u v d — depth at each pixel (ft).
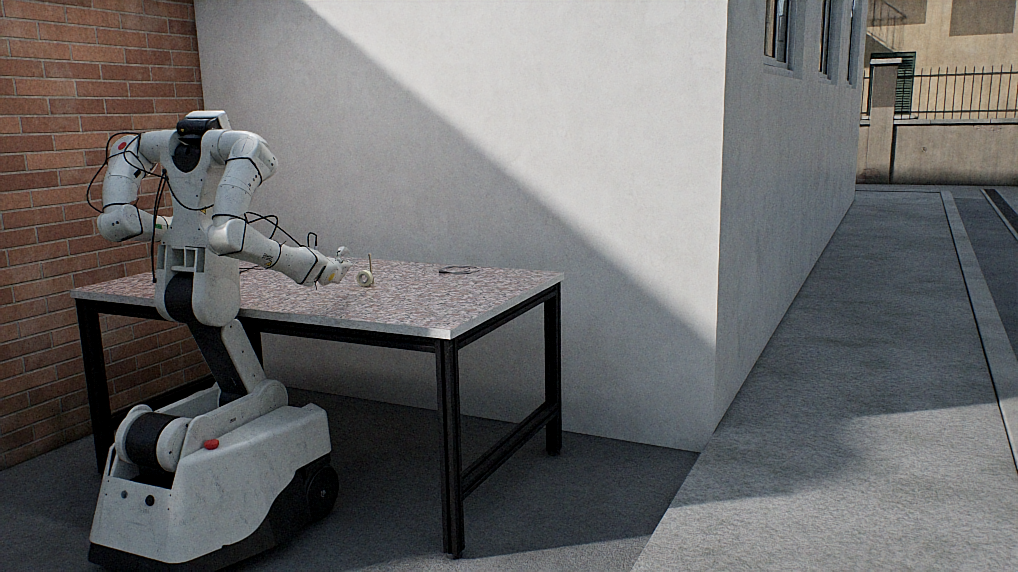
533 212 10.791
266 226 12.792
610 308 10.592
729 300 10.706
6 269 10.211
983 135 41.118
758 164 11.992
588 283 10.655
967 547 7.594
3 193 10.110
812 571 7.240
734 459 9.533
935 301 16.829
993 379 12.013
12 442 10.445
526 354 11.258
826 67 22.778
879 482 8.903
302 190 12.352
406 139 11.401
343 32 11.496
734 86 9.971
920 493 8.641
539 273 9.978
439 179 11.301
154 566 7.468
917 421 10.572
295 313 8.225
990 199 35.543
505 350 11.388
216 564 7.597
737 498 8.593
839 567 7.296
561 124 10.384
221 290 7.954
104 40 11.203
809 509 8.337
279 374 13.288
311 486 8.631
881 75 42.365
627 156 10.099
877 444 9.885
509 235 11.009
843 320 15.501
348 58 11.545
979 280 18.466
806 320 15.549
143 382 12.180
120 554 7.644
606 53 9.959
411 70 11.153
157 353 12.371
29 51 10.280
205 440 7.779
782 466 9.330
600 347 10.761
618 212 10.290
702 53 9.480
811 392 11.689
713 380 10.192
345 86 11.659
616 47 9.893
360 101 11.601
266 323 8.449
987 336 14.116
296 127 12.169
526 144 10.643
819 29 17.923
